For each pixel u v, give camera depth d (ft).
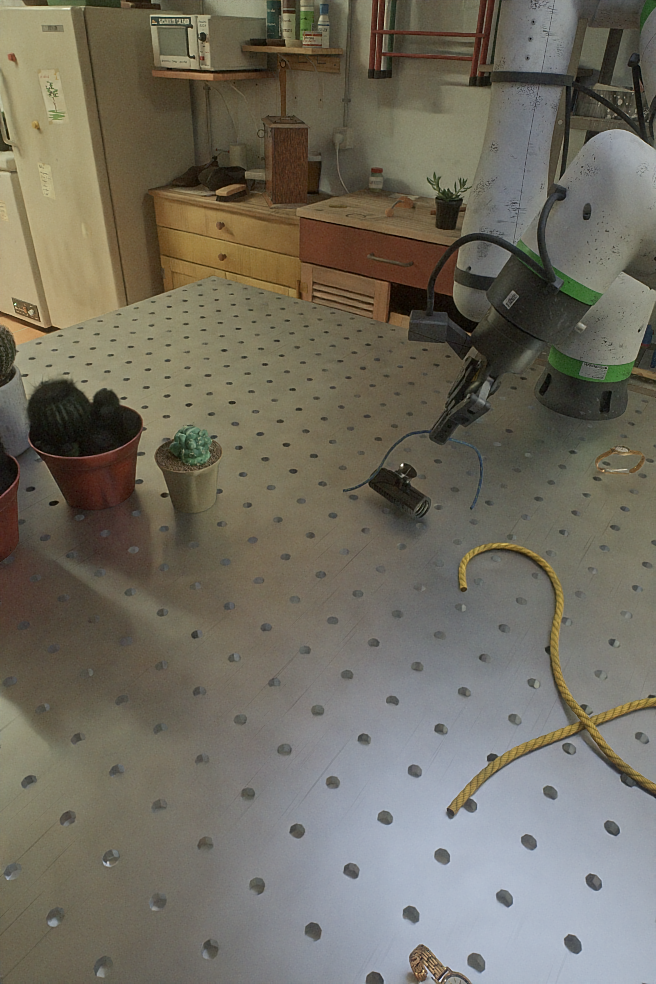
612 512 2.791
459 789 1.748
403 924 1.476
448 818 1.682
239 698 1.968
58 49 7.865
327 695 1.986
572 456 3.154
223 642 2.146
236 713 1.925
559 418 3.464
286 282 8.303
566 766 1.811
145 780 1.745
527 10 2.649
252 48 7.801
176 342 4.152
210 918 1.476
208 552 2.510
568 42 2.723
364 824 1.664
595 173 1.904
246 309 4.667
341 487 2.889
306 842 1.623
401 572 2.447
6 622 2.189
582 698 2.000
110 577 2.382
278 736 1.866
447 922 1.482
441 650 2.143
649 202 1.896
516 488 2.919
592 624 2.254
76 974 1.377
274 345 4.152
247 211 8.064
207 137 9.649
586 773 1.795
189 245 8.965
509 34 2.733
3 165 9.524
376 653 2.125
